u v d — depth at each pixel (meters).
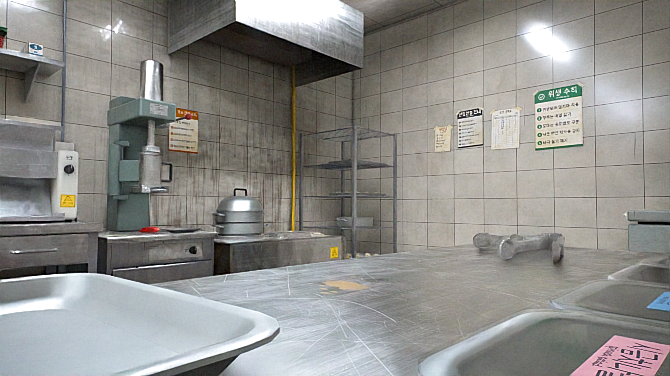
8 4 2.343
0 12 2.318
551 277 0.468
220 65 3.251
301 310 0.309
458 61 3.569
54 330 0.251
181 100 3.019
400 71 3.958
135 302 0.270
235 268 2.525
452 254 0.688
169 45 2.943
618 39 2.820
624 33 2.800
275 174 3.604
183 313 0.236
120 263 2.106
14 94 2.346
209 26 2.599
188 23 2.773
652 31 2.704
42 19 2.448
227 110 3.284
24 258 1.768
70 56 2.539
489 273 0.491
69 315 0.285
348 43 3.097
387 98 4.048
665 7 2.668
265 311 0.306
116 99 2.546
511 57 3.275
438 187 3.653
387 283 0.420
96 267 1.970
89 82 2.605
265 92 3.550
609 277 0.456
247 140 3.409
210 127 3.176
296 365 0.202
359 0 3.585
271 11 2.595
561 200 3.007
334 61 3.412
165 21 2.954
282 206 3.650
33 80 2.268
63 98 2.482
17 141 2.020
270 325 0.188
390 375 0.191
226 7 2.479
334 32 2.993
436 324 0.274
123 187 2.509
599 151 2.865
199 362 0.148
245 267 2.575
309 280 0.435
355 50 3.151
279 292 0.373
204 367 0.161
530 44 3.186
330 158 4.090
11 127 1.998
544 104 3.102
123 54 2.750
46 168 2.052
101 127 2.645
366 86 4.227
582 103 2.942
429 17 3.771
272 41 3.231
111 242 2.060
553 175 3.047
